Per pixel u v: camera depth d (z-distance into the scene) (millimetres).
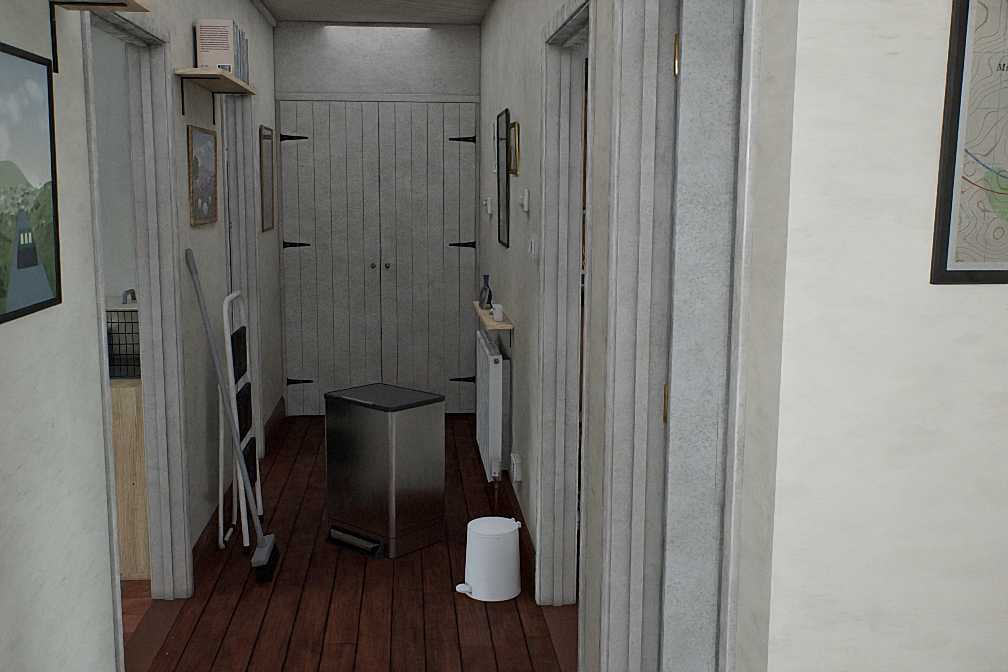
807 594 1337
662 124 2245
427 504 4230
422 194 6470
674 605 2367
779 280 1291
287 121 6327
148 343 3574
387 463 4062
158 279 3532
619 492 2363
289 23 6262
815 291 1276
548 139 3426
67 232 2446
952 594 1356
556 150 3434
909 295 1288
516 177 4366
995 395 1319
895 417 1311
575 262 3497
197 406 3933
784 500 1314
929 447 1322
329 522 4357
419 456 4165
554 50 3384
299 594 3764
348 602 3692
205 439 4082
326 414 4290
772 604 1335
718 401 2298
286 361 6571
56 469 2356
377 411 4068
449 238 6527
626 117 2235
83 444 2552
